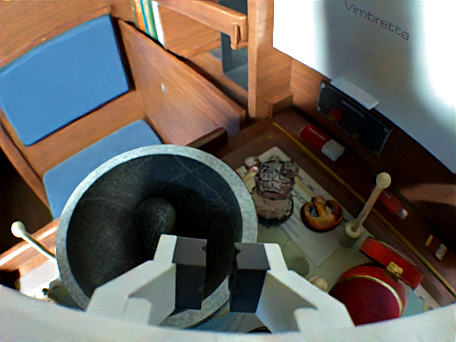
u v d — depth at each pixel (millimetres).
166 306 74
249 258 81
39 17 543
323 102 355
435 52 157
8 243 1160
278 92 396
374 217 298
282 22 281
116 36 733
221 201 225
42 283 261
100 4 634
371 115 296
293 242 277
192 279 77
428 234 276
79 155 858
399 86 204
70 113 750
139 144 870
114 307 53
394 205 296
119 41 750
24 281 260
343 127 346
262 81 361
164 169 240
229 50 489
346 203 313
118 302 55
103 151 856
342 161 352
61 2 557
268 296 76
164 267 72
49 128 729
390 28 181
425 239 272
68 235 186
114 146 869
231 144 379
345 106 325
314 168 347
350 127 335
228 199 216
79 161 836
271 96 392
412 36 167
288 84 398
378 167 327
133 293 59
